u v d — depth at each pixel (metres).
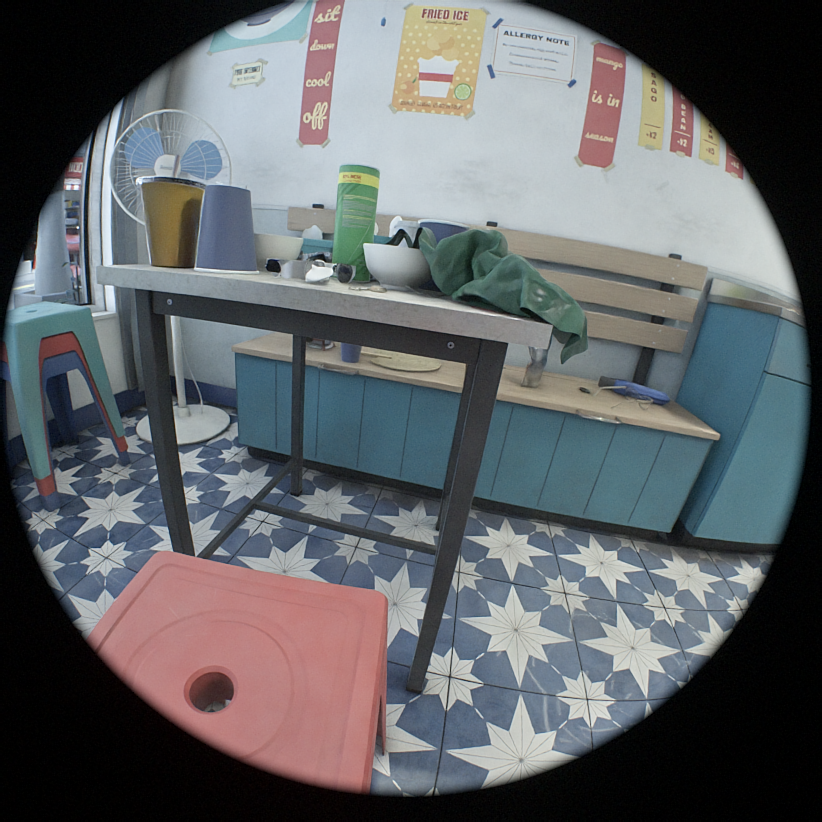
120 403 1.505
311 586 0.358
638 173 1.120
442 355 0.422
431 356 0.425
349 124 1.252
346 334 0.437
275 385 1.213
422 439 1.170
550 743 0.546
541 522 1.200
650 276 1.171
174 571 0.346
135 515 0.964
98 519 0.914
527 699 0.637
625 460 1.058
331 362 1.135
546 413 1.062
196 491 1.117
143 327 0.489
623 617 0.842
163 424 0.543
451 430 1.140
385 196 1.315
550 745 0.541
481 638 0.769
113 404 1.096
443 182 1.261
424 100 1.179
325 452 1.261
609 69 1.019
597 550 1.087
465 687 0.657
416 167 1.261
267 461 1.344
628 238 1.196
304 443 1.266
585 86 1.062
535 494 1.154
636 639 0.777
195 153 1.141
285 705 0.245
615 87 1.038
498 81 1.114
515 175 1.207
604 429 1.042
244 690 0.251
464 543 1.065
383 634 0.324
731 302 1.041
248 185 1.395
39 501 0.905
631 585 0.951
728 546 1.107
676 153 1.067
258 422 1.277
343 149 1.286
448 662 0.707
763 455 0.926
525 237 1.217
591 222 1.206
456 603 0.858
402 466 1.218
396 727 0.570
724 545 1.109
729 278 1.154
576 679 0.680
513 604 0.868
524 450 1.113
